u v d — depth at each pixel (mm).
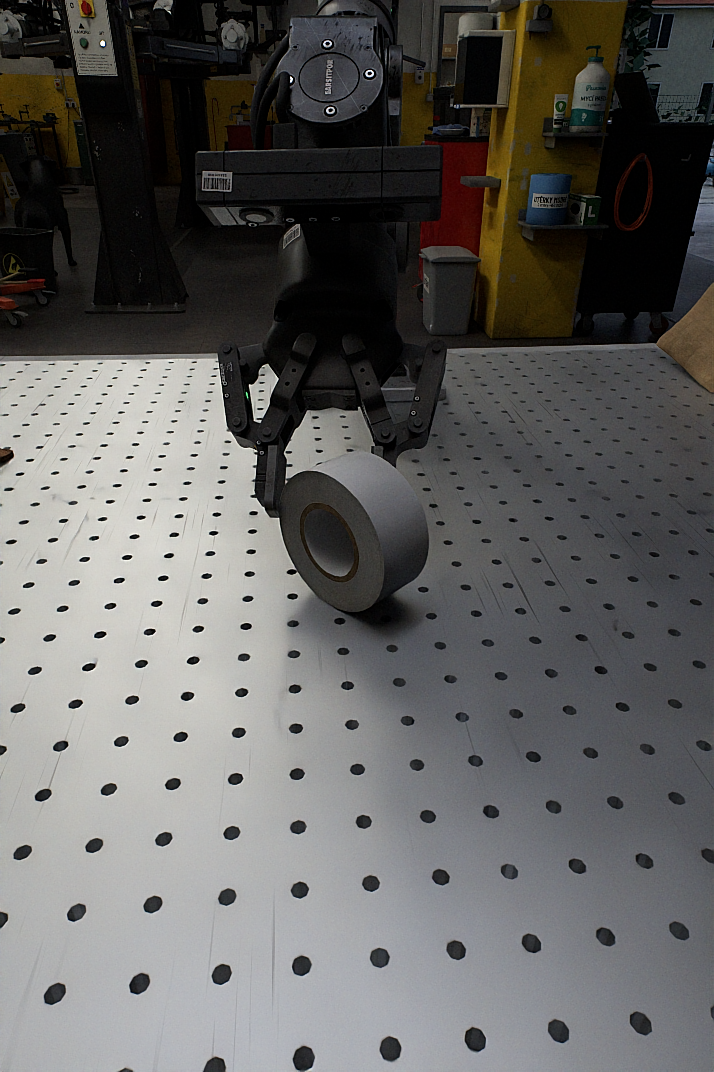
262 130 381
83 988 225
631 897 252
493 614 392
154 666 353
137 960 232
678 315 4404
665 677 350
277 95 363
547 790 290
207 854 264
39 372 752
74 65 3765
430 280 3850
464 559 441
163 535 464
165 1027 216
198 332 4001
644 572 430
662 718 326
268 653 362
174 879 256
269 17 7989
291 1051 210
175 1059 209
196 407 668
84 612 391
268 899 249
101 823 276
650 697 337
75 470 547
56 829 273
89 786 291
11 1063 208
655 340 3914
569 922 244
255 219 375
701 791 291
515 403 684
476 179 3828
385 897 250
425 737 314
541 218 3438
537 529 474
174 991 224
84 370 760
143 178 4145
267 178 357
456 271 3808
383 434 396
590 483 539
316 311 421
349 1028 215
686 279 5369
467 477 542
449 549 451
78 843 268
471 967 231
